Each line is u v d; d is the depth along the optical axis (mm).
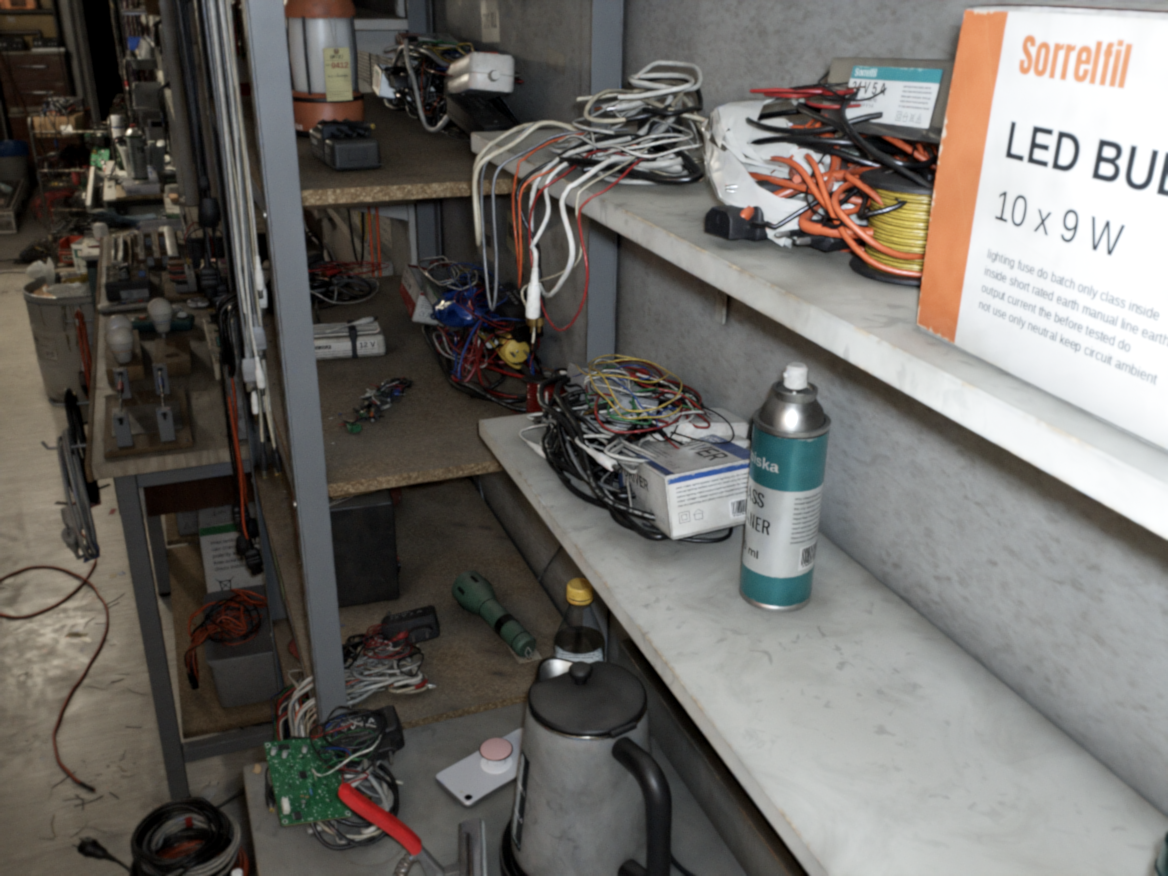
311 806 1152
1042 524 703
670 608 831
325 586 1310
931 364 455
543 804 1063
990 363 454
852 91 618
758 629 807
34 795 2509
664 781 997
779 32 911
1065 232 404
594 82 1195
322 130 1243
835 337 516
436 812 1227
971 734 700
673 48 1093
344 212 3141
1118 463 369
